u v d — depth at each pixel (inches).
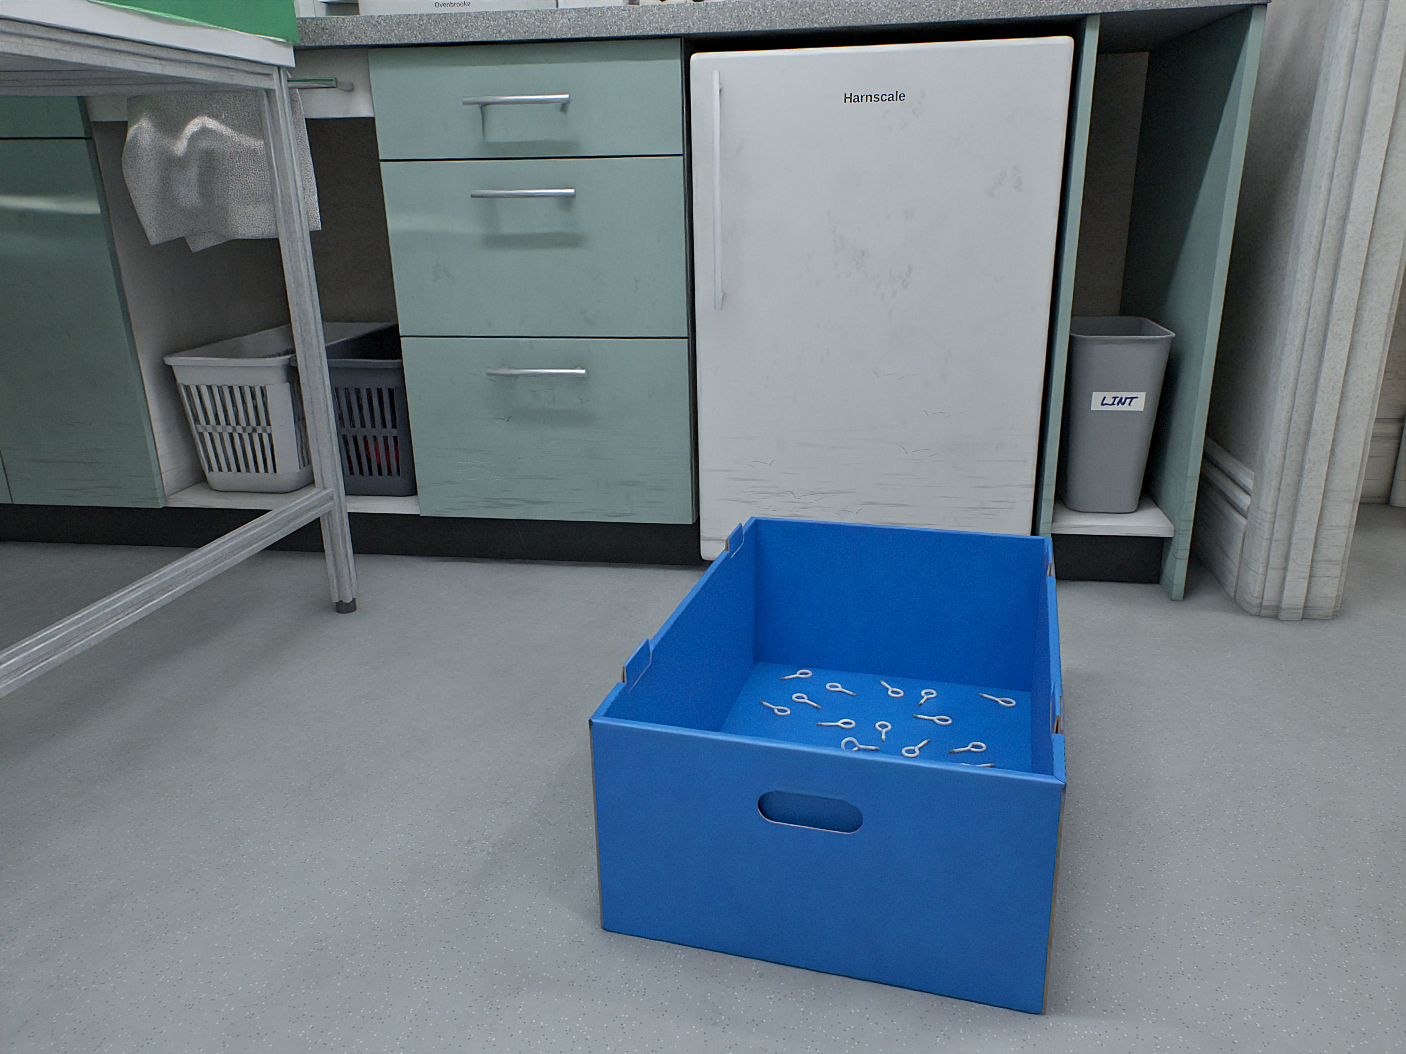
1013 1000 35.28
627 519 72.43
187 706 57.05
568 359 69.52
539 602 69.79
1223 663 59.46
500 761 50.90
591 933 39.28
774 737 52.27
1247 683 57.16
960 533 54.81
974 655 56.59
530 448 71.90
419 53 64.95
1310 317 59.76
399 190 67.77
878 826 34.48
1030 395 65.18
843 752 34.29
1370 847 43.56
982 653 56.43
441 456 73.11
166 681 59.97
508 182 66.53
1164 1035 34.39
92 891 42.47
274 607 69.96
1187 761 49.83
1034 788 32.72
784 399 67.63
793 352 66.60
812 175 63.14
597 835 38.24
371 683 59.09
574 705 56.10
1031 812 32.98
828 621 58.40
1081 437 68.82
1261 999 35.82
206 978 37.68
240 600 71.26
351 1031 35.16
